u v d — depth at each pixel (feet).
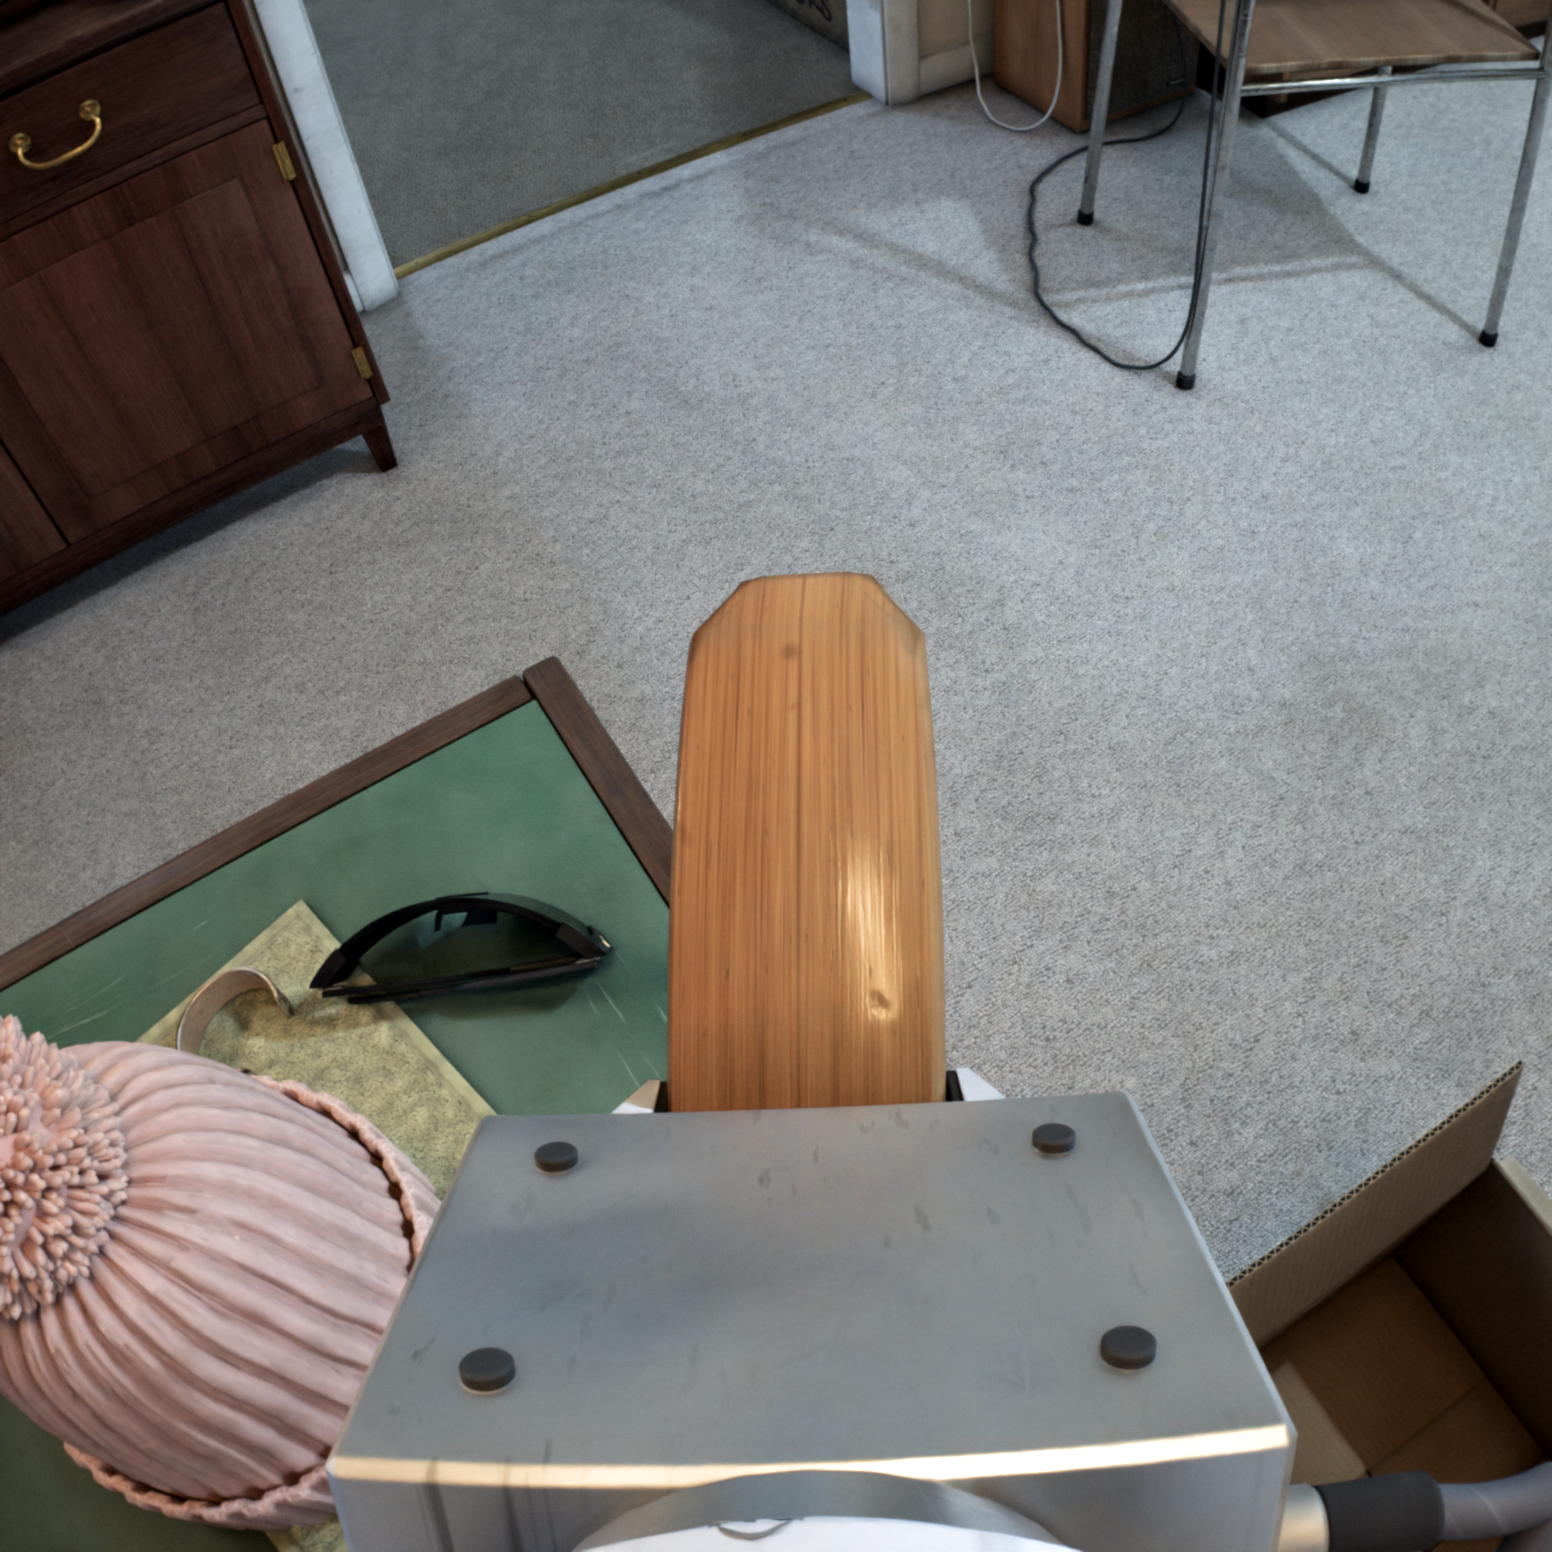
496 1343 0.472
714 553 5.767
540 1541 0.409
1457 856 4.670
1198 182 7.107
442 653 5.587
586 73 8.356
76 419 5.086
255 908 2.314
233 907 2.319
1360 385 6.082
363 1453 0.409
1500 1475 3.475
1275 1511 0.408
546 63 8.505
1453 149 7.240
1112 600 5.451
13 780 5.424
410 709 5.436
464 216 7.469
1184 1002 4.466
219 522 6.187
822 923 0.825
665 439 6.199
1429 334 6.270
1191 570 5.509
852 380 6.325
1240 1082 4.290
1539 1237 3.089
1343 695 5.102
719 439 6.167
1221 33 4.703
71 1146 1.249
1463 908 4.553
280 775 5.307
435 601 5.756
